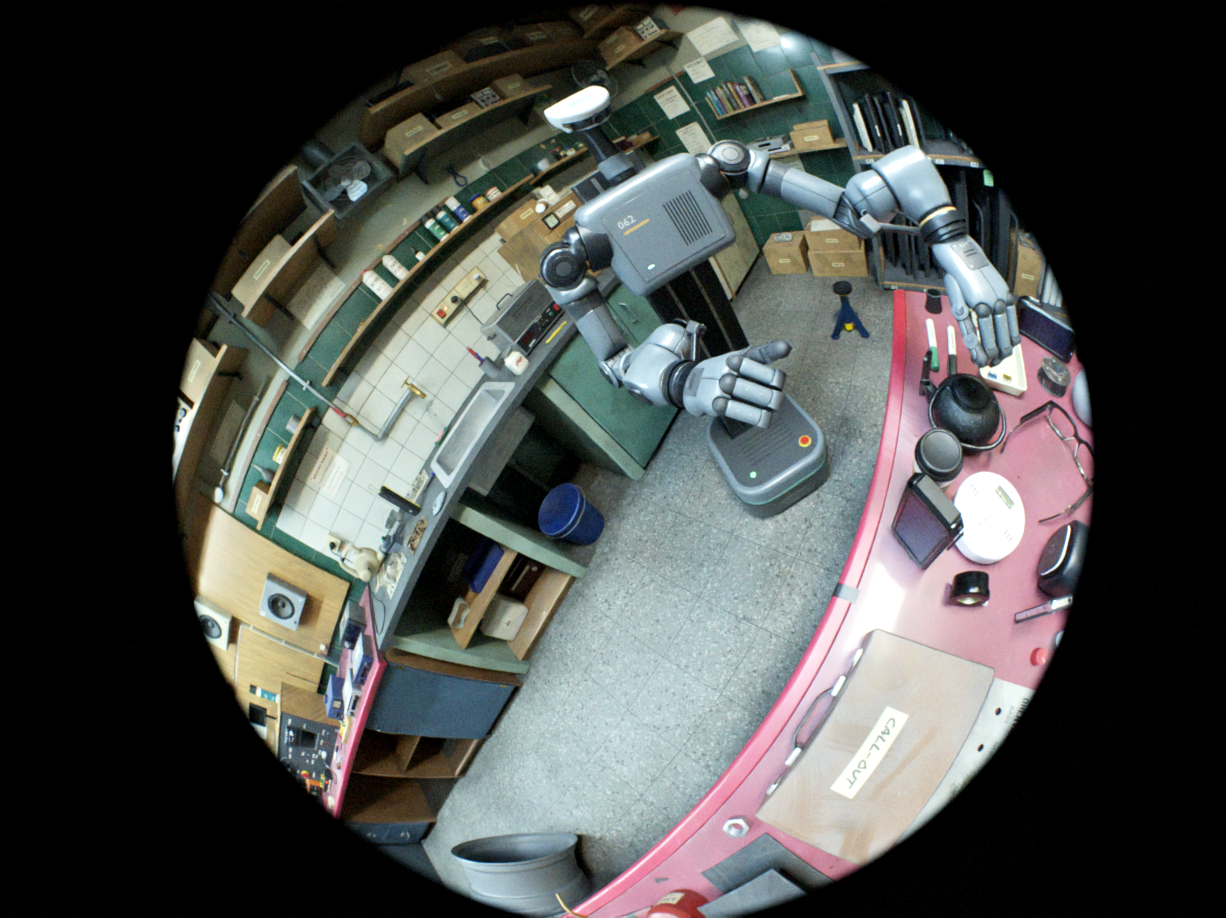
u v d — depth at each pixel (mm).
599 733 1128
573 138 1442
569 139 1428
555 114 333
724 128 1409
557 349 1230
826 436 1312
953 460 234
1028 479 212
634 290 638
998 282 142
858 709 201
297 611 928
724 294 861
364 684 856
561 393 1339
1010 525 196
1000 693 128
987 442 276
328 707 810
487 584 1366
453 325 1412
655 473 1766
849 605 319
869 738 176
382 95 465
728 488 1477
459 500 1154
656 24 657
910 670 191
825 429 1331
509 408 1151
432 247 1193
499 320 1176
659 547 1516
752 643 1058
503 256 1459
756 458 1186
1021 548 192
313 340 906
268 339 729
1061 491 164
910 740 149
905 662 198
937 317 401
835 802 151
